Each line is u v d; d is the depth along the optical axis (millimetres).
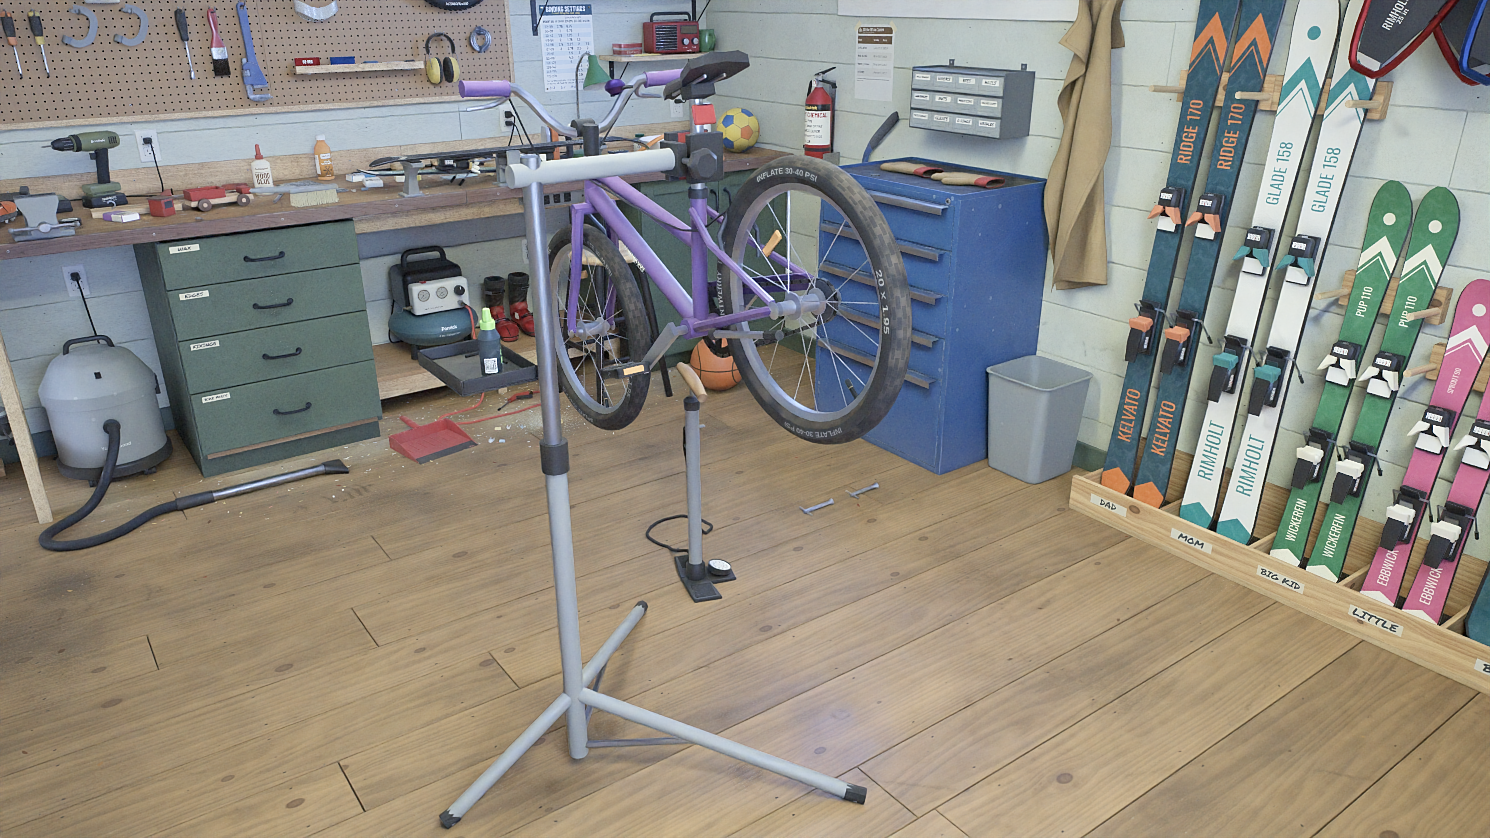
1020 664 2615
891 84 4014
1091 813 2143
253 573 3043
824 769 2267
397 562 3099
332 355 3690
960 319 3435
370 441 3930
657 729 2187
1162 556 3107
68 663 2641
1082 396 3521
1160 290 3147
